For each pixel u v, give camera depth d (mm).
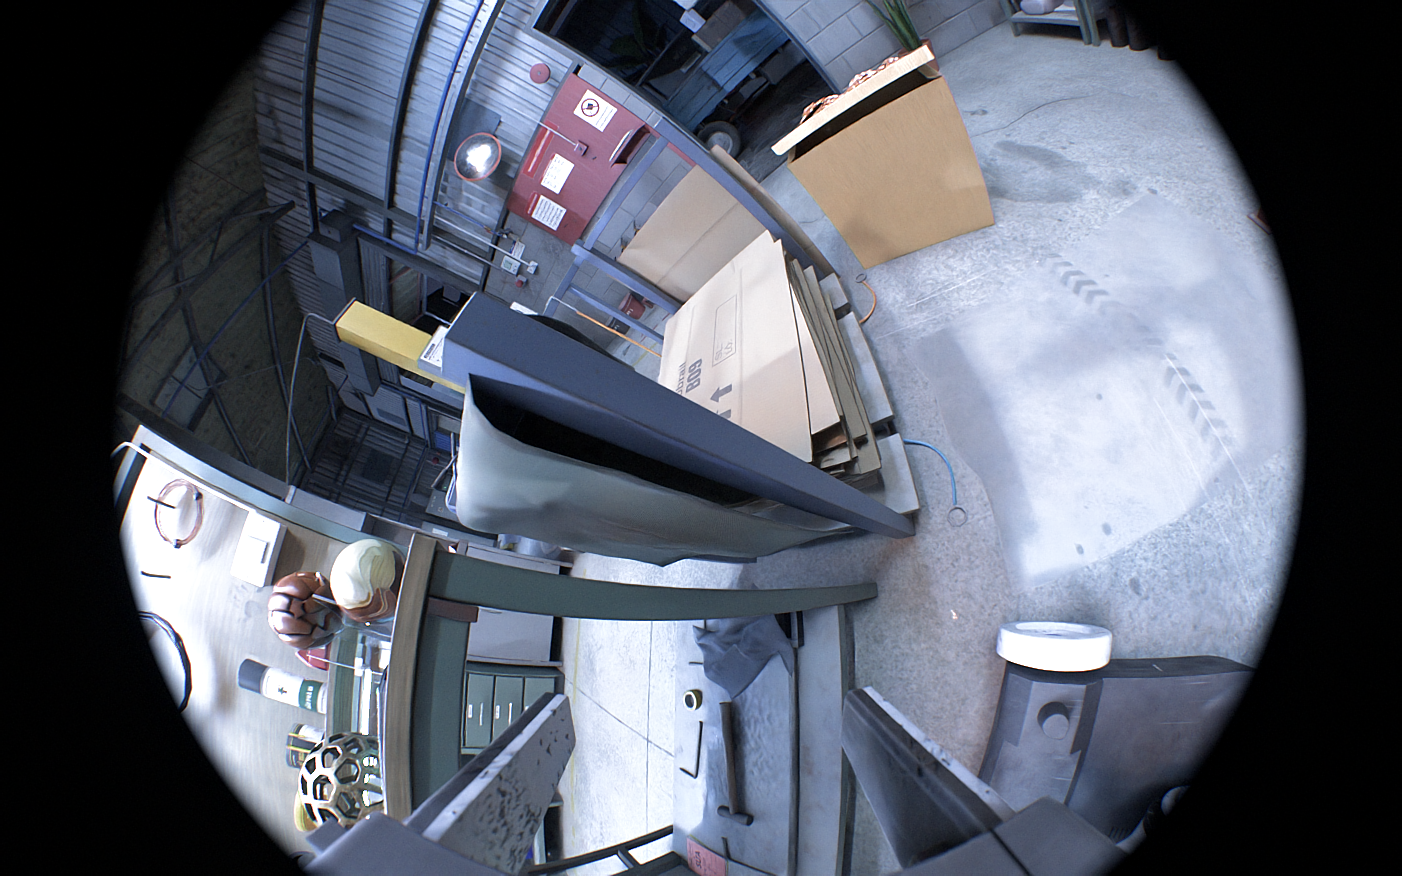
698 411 236
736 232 934
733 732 509
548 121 1462
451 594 159
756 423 569
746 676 550
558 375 163
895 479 614
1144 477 264
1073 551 346
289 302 2125
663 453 228
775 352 599
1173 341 229
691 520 340
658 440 210
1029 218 539
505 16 786
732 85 2177
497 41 917
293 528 270
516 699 1338
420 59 814
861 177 681
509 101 1327
